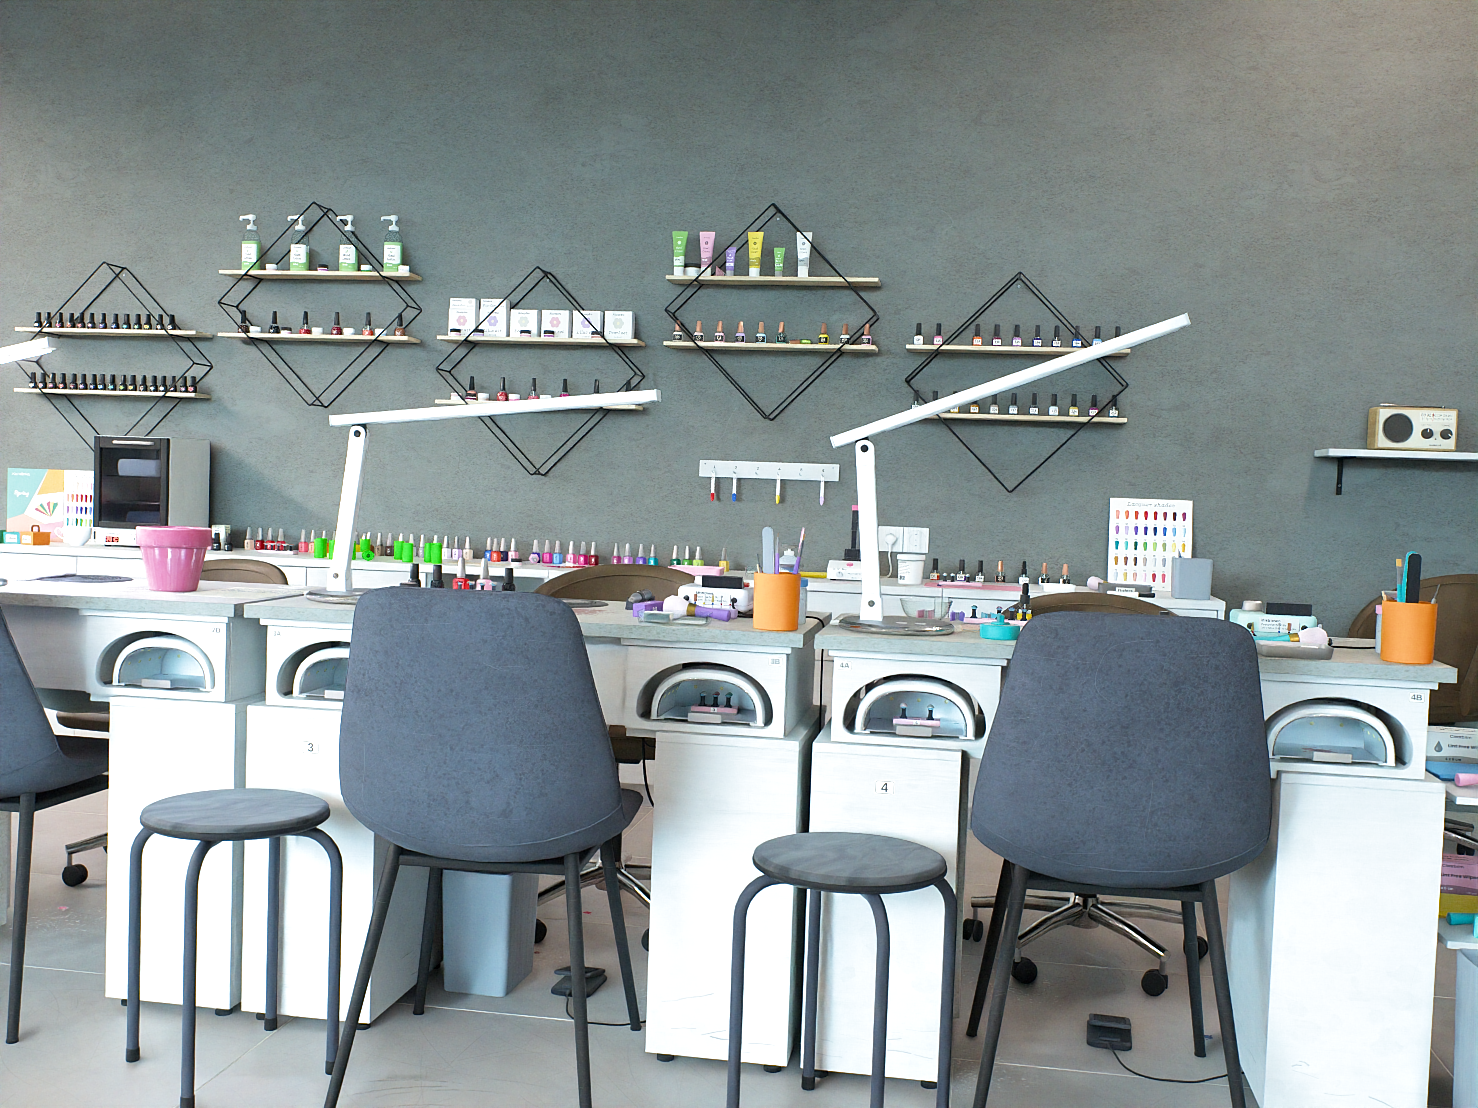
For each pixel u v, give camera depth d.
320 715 2.719
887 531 4.957
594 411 5.120
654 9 5.025
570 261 5.112
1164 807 2.288
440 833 2.356
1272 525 4.756
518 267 5.145
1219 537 4.785
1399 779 2.414
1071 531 4.864
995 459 4.896
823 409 4.985
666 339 5.066
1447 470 4.660
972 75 4.856
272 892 2.720
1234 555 4.780
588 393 5.121
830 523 4.998
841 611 4.554
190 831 2.392
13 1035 2.633
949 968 2.406
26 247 5.460
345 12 5.212
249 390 5.334
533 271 5.001
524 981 3.052
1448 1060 2.798
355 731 2.356
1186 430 4.789
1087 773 2.296
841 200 4.946
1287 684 2.442
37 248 5.452
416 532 5.249
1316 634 2.535
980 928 3.425
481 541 5.209
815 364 4.983
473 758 2.300
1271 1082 2.459
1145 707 2.257
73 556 4.988
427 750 2.307
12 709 2.628
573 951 2.401
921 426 4.932
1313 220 4.696
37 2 5.411
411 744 2.311
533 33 5.100
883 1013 2.193
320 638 2.728
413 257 5.208
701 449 5.062
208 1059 2.593
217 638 2.763
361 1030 2.753
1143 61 4.763
